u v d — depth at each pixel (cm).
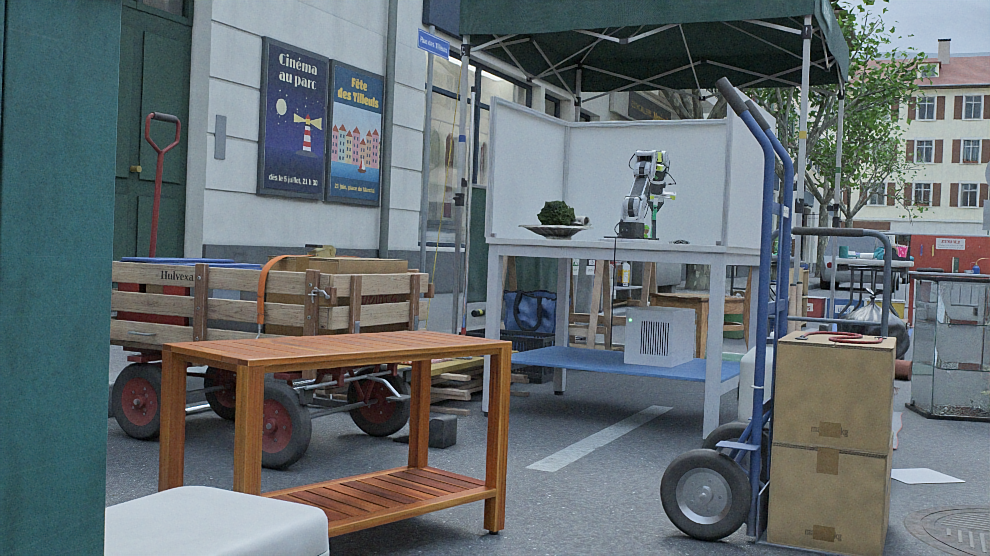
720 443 229.8
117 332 314.3
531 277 664.8
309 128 878.9
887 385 218.6
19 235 71.2
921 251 1087.9
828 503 223.4
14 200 70.7
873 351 219.8
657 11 507.6
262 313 286.9
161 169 343.4
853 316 613.4
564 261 453.5
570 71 724.9
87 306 77.4
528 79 643.8
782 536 227.8
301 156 870.0
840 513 222.3
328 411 310.5
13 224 70.7
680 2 502.3
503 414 227.6
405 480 231.2
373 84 973.6
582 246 369.3
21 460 72.3
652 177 382.8
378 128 986.3
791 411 227.3
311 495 213.8
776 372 228.7
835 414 223.2
